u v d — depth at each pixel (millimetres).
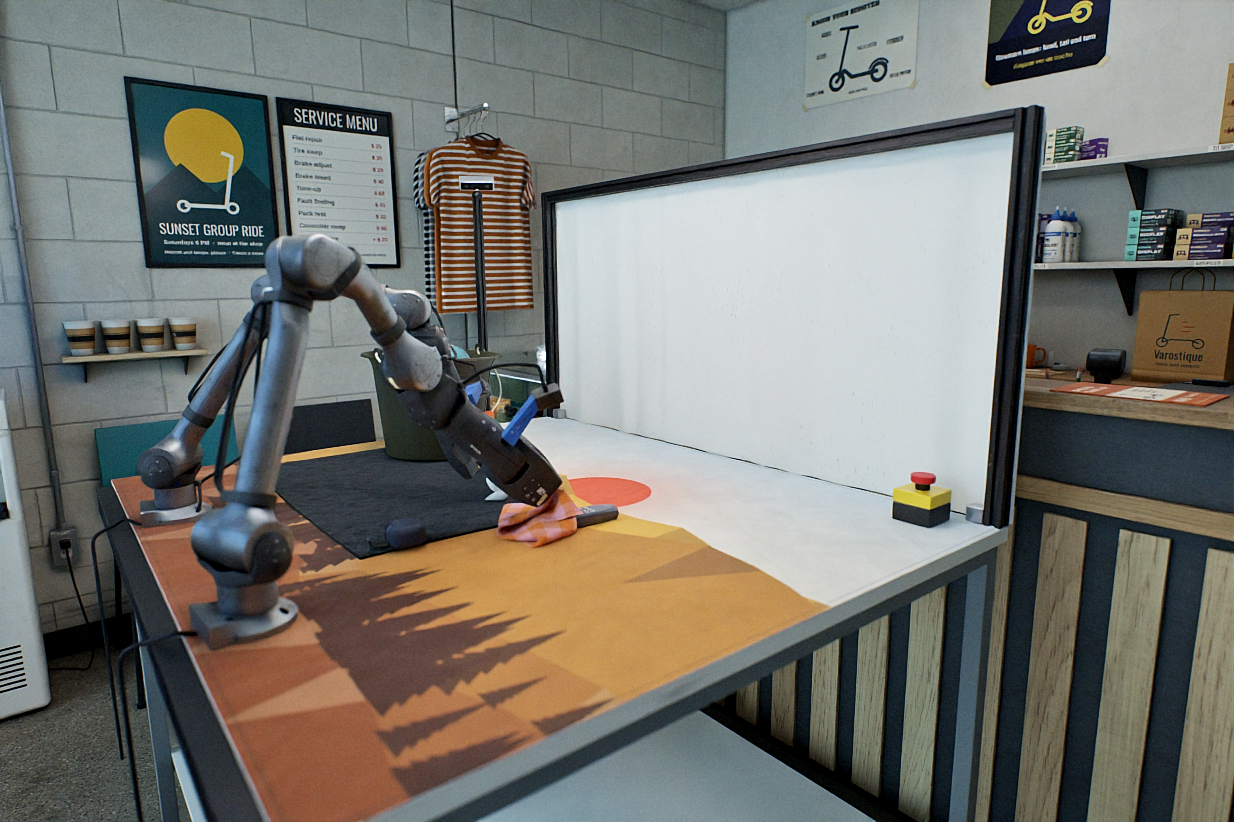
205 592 992
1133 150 2764
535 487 1198
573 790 1544
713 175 1603
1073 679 1325
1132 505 1204
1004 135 1163
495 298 3152
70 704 2290
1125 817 1274
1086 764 1325
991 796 1466
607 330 2027
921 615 1530
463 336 3396
